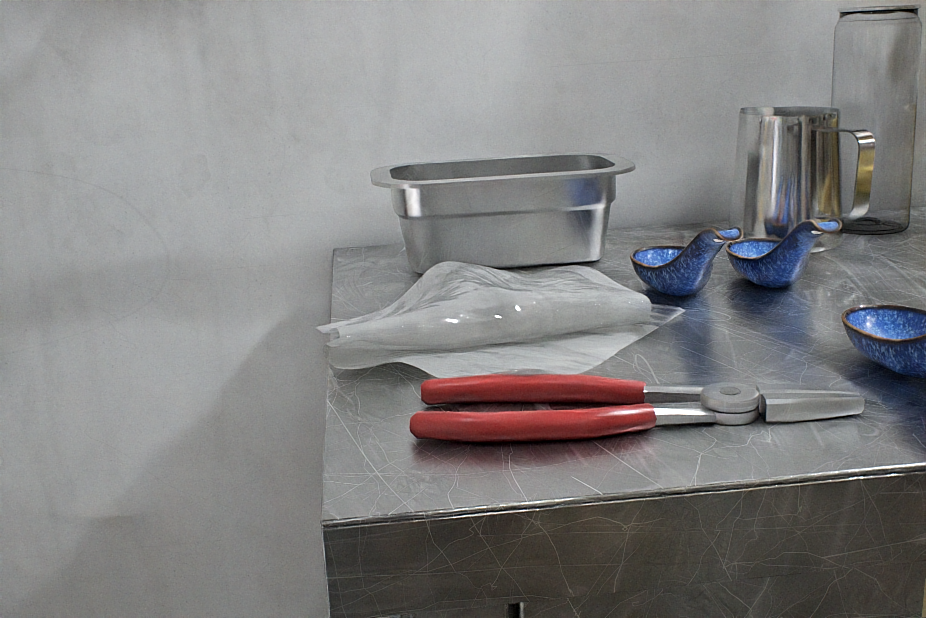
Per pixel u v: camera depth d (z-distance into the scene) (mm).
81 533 847
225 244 799
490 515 366
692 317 574
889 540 387
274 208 796
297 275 812
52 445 825
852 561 388
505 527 368
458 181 662
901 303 581
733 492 375
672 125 814
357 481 389
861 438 405
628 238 781
